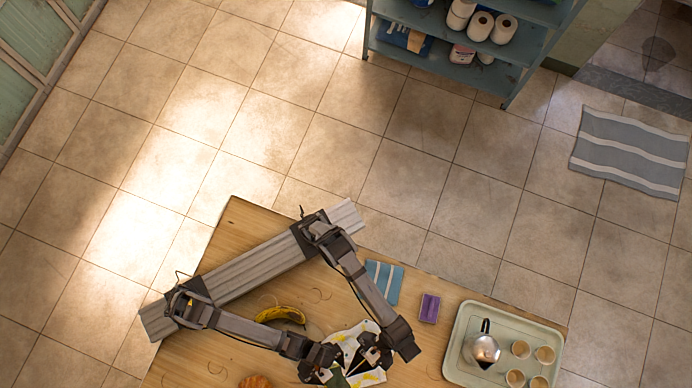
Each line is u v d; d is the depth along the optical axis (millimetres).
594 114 2758
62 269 2507
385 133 2729
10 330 2420
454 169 2672
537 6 2056
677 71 2852
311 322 1719
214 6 2956
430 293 1750
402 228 2579
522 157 2694
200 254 2534
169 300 1551
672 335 2432
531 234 2574
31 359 2382
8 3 2286
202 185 2638
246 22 2925
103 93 2789
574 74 2799
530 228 2583
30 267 2509
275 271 1728
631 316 2458
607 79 2828
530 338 1704
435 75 2833
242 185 2640
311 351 1352
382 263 1766
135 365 2379
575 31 2492
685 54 2885
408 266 1777
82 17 2784
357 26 2922
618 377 2376
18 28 2393
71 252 2532
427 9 2421
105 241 2550
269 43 2885
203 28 2912
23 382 2352
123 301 2464
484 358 1576
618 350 2411
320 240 1387
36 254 2528
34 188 2628
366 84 2814
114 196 2619
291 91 2798
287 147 2703
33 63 2566
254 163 2676
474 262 2531
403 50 2719
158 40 2888
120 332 2422
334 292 1749
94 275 2500
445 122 2750
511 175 2665
